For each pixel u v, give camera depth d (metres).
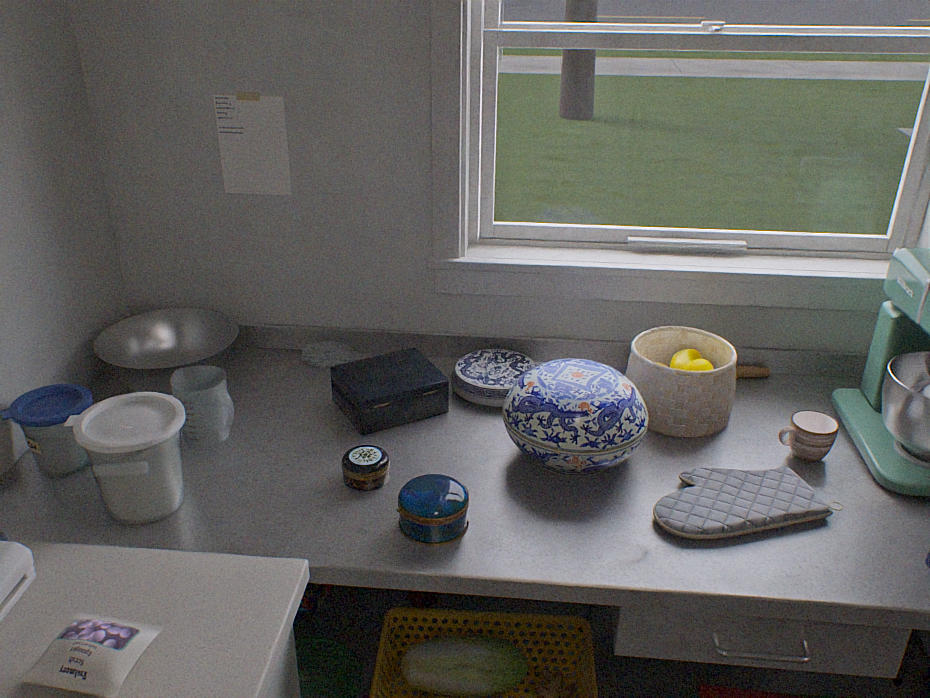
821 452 1.611
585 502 1.526
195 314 1.990
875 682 1.969
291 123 1.814
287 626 1.225
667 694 1.933
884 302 1.717
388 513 1.495
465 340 1.990
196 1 1.720
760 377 1.938
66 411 1.556
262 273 1.981
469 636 1.933
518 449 1.674
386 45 1.722
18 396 1.636
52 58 1.695
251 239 1.944
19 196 1.608
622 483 1.577
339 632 2.091
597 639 2.076
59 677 1.078
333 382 1.803
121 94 1.821
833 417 1.788
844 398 1.786
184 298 2.031
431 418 1.774
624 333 1.961
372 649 2.043
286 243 1.940
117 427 1.433
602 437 1.500
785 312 1.900
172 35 1.755
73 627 1.125
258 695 1.103
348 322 2.017
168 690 1.103
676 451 1.672
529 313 1.961
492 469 1.614
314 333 2.020
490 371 1.847
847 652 1.378
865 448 1.627
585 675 1.978
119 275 2.008
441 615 1.960
